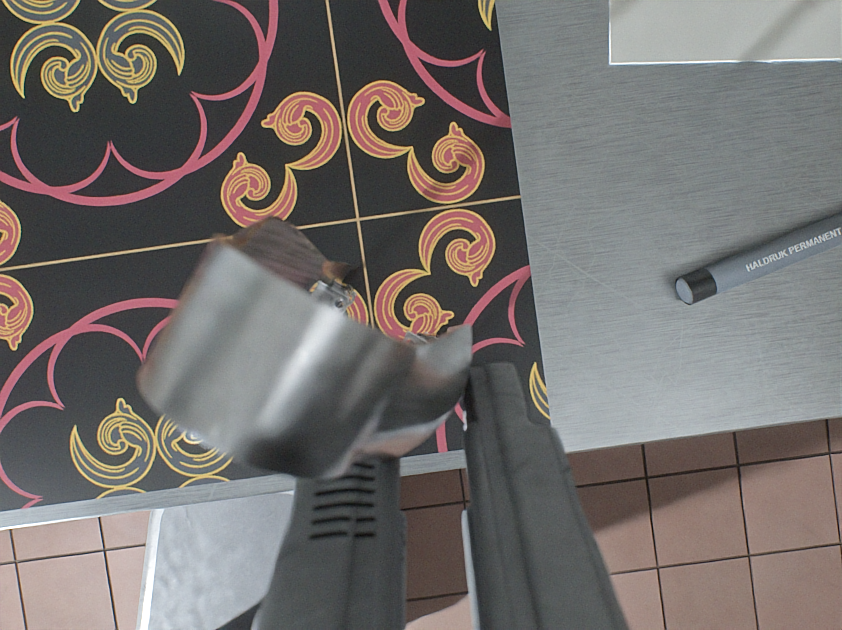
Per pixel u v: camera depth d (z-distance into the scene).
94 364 0.264
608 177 0.261
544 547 0.074
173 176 0.262
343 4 0.259
